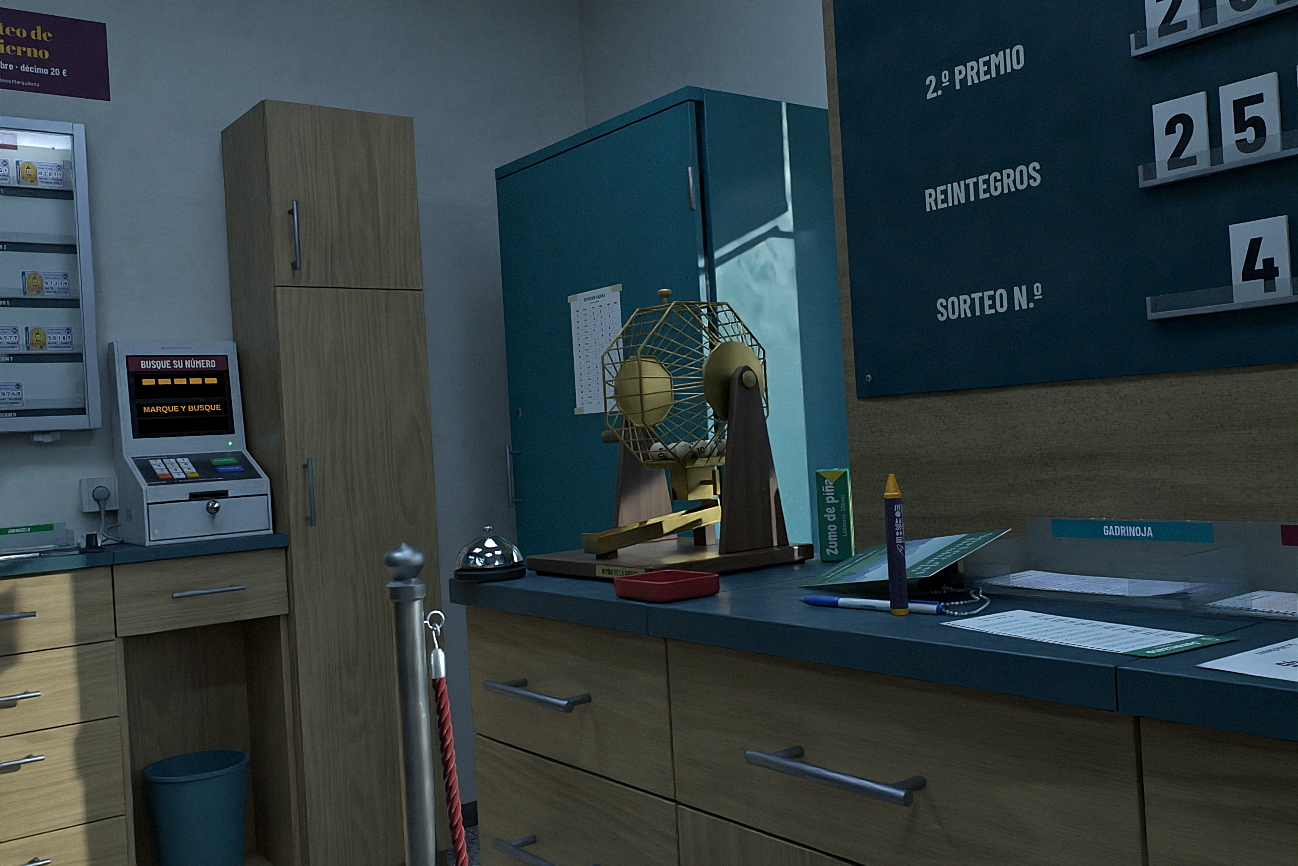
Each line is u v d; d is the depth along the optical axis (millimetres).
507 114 3713
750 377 1334
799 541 2689
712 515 1420
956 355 1155
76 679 2610
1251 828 682
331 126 2988
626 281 2751
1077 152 1040
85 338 2870
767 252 2664
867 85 1230
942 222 1161
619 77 3734
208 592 2747
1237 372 941
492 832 1406
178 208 3095
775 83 3175
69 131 2867
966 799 844
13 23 2876
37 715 2561
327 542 2939
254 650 3072
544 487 3078
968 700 839
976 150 1125
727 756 1054
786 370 2686
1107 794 755
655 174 2645
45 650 2580
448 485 3538
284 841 2955
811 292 2744
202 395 3015
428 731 1869
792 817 990
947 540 1079
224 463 2953
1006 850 819
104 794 2635
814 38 3053
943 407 1175
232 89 3193
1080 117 1036
